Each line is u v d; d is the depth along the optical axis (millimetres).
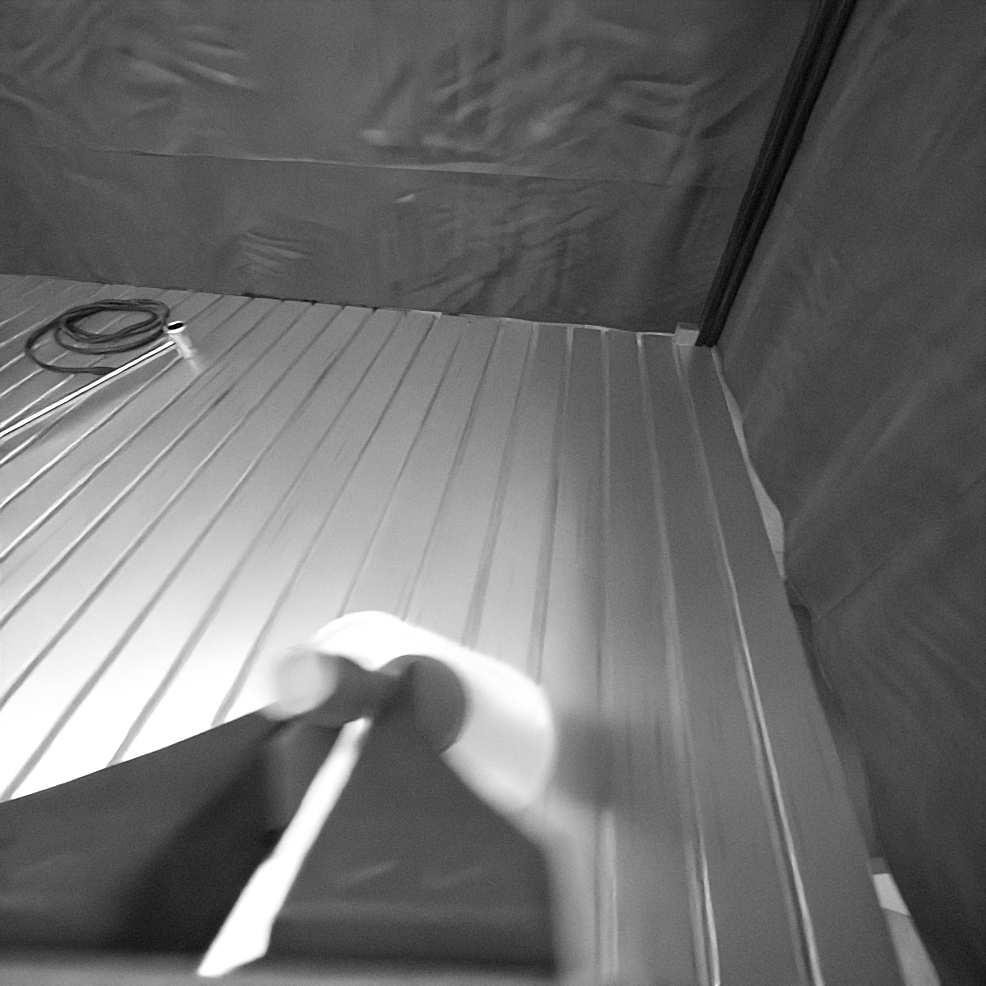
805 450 470
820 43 502
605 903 297
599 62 563
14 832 60
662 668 391
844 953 275
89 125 705
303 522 494
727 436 604
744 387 640
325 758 105
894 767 314
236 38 601
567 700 372
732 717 365
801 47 514
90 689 380
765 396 562
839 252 451
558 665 391
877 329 384
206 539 477
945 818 268
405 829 60
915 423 323
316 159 693
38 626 408
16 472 539
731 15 515
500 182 673
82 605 426
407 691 105
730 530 495
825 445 444
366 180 697
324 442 602
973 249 309
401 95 617
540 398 656
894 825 302
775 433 519
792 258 541
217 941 68
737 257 664
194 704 365
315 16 576
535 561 464
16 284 885
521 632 411
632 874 298
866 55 450
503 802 66
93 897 51
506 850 56
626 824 316
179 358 718
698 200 647
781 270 563
